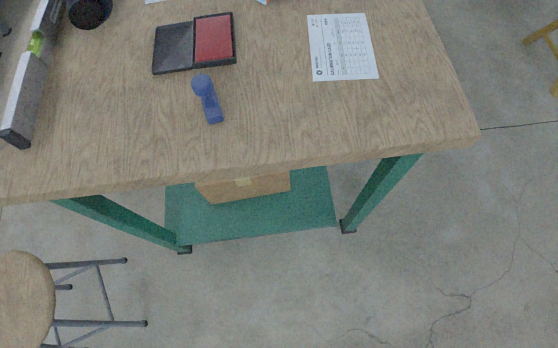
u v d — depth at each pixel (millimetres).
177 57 508
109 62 517
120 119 469
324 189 1123
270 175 951
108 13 548
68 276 1021
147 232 865
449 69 480
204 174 440
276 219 1088
